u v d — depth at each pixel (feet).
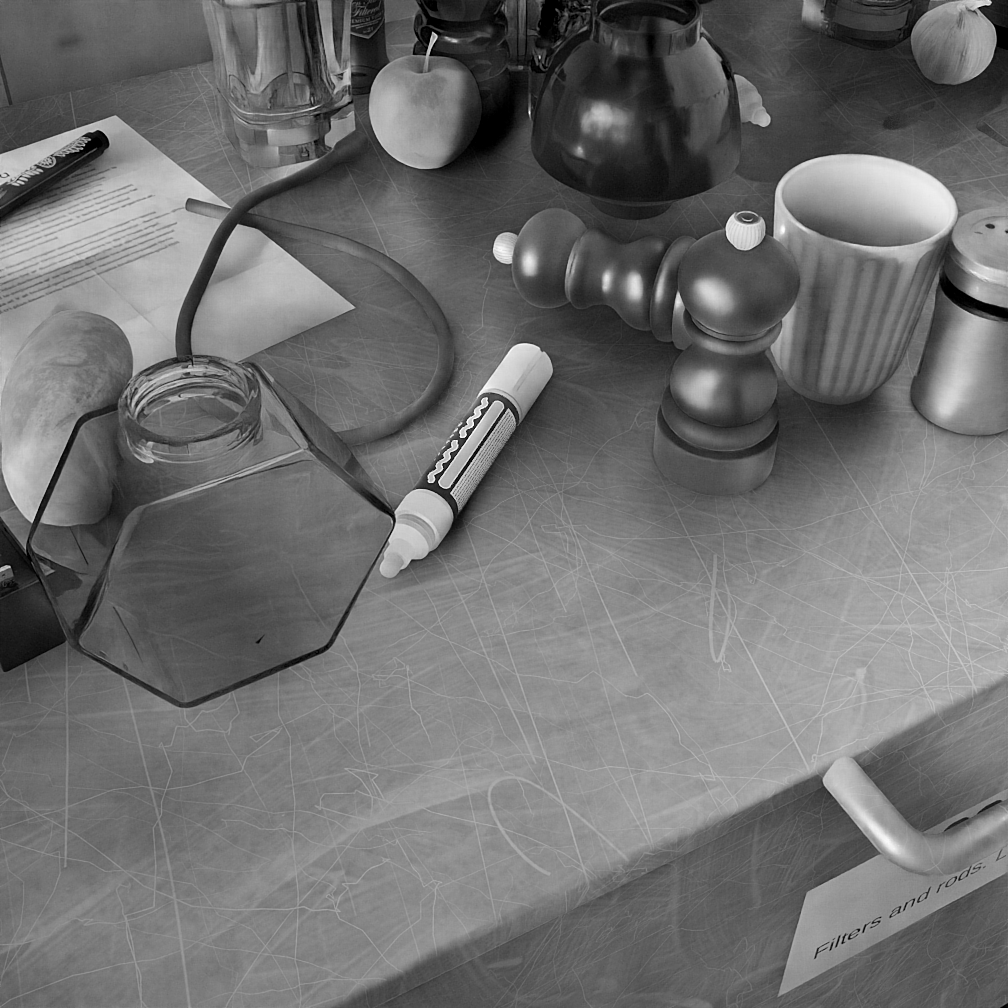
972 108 2.780
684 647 1.781
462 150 2.549
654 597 1.842
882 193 2.065
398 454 2.036
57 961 1.471
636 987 1.815
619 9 2.341
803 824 1.756
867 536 1.926
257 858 1.559
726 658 1.769
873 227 2.099
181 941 1.488
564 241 2.182
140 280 2.333
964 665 1.764
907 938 2.208
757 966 1.974
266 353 2.201
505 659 1.764
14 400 1.879
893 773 1.793
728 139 2.338
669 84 2.247
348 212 2.490
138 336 2.225
